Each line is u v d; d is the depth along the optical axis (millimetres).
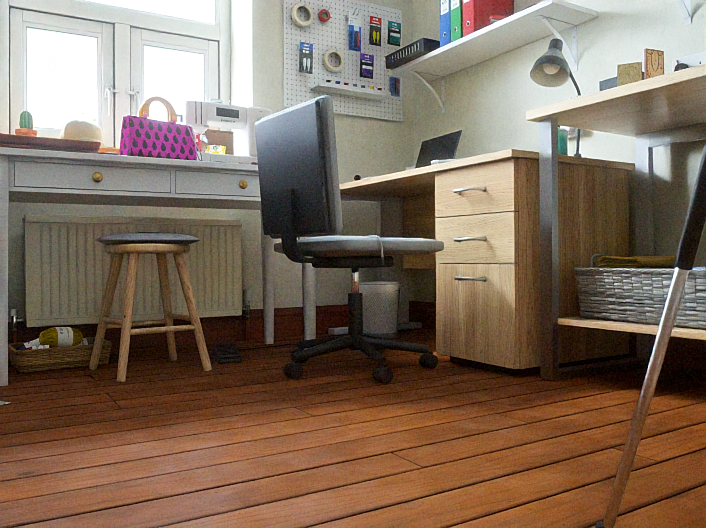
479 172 2145
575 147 2576
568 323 1925
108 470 1172
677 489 1048
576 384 1922
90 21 2945
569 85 2597
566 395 1773
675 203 2204
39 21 2831
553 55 2185
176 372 2180
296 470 1170
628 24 2352
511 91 2882
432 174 2415
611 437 1355
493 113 2985
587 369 2036
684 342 2163
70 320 2529
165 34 3129
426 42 2953
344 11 3276
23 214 2526
